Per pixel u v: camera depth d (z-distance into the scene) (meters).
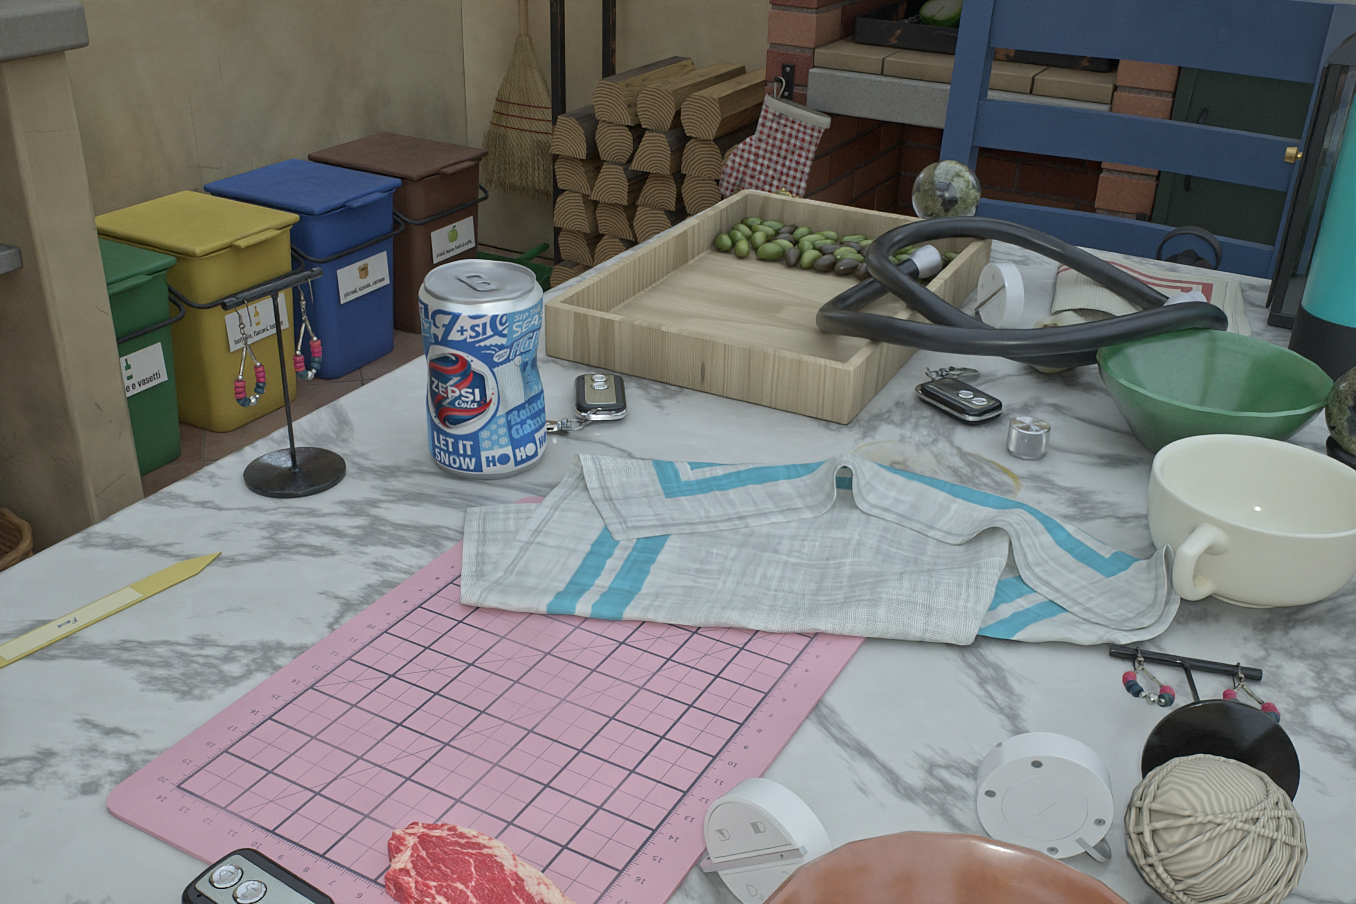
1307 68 1.332
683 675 0.609
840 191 2.555
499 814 0.525
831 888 0.437
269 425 2.554
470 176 2.954
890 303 1.036
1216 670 0.622
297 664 0.609
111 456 2.004
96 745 0.559
